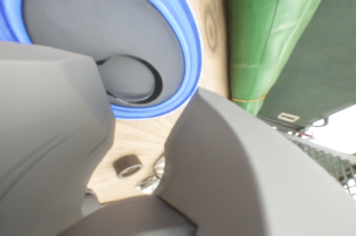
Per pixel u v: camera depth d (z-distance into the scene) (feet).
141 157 0.797
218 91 0.979
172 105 0.602
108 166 0.628
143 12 0.326
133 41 0.346
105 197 0.800
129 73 0.394
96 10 0.266
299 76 0.914
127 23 0.314
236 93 0.969
